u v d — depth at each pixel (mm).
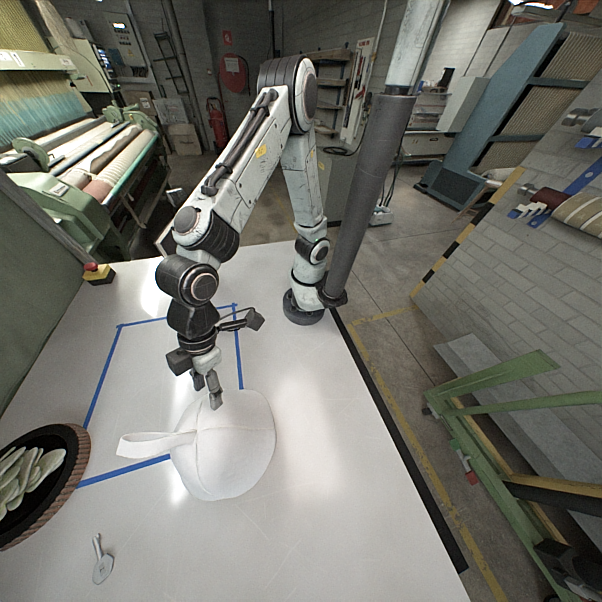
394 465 439
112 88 2895
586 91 817
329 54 2183
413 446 1169
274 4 3781
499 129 3347
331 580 335
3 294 522
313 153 298
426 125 4559
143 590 321
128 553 345
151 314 679
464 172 3088
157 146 2835
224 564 342
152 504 385
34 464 392
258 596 322
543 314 1074
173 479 409
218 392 268
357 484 416
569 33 2115
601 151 812
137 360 571
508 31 3641
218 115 4511
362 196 296
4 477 361
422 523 383
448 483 1067
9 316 528
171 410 492
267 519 378
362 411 507
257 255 922
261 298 747
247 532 366
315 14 2554
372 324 1740
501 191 1137
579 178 872
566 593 729
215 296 745
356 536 368
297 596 323
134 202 1976
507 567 888
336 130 2625
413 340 1649
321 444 458
